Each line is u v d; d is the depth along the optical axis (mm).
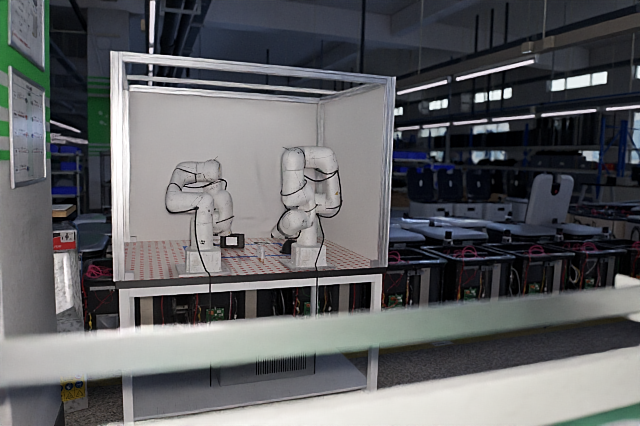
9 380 409
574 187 9880
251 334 480
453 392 583
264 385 2004
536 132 10889
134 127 2289
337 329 512
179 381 2009
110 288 2527
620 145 9476
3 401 1186
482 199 8779
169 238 2408
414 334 546
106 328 2562
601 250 3777
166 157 2357
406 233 3933
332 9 10101
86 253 3006
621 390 692
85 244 3060
